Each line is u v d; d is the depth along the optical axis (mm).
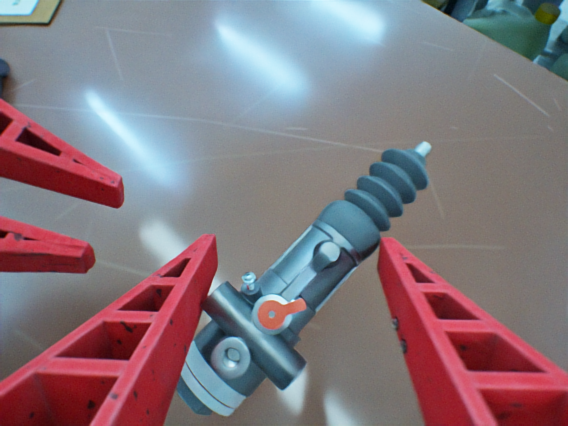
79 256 83
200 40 321
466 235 236
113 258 216
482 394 58
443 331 70
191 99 284
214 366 91
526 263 228
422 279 93
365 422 180
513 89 309
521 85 313
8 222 80
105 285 208
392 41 334
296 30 335
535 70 324
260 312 94
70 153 94
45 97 278
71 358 63
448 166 263
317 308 111
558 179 263
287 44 324
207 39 322
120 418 53
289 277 107
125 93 284
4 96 277
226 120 275
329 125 278
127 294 82
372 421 180
